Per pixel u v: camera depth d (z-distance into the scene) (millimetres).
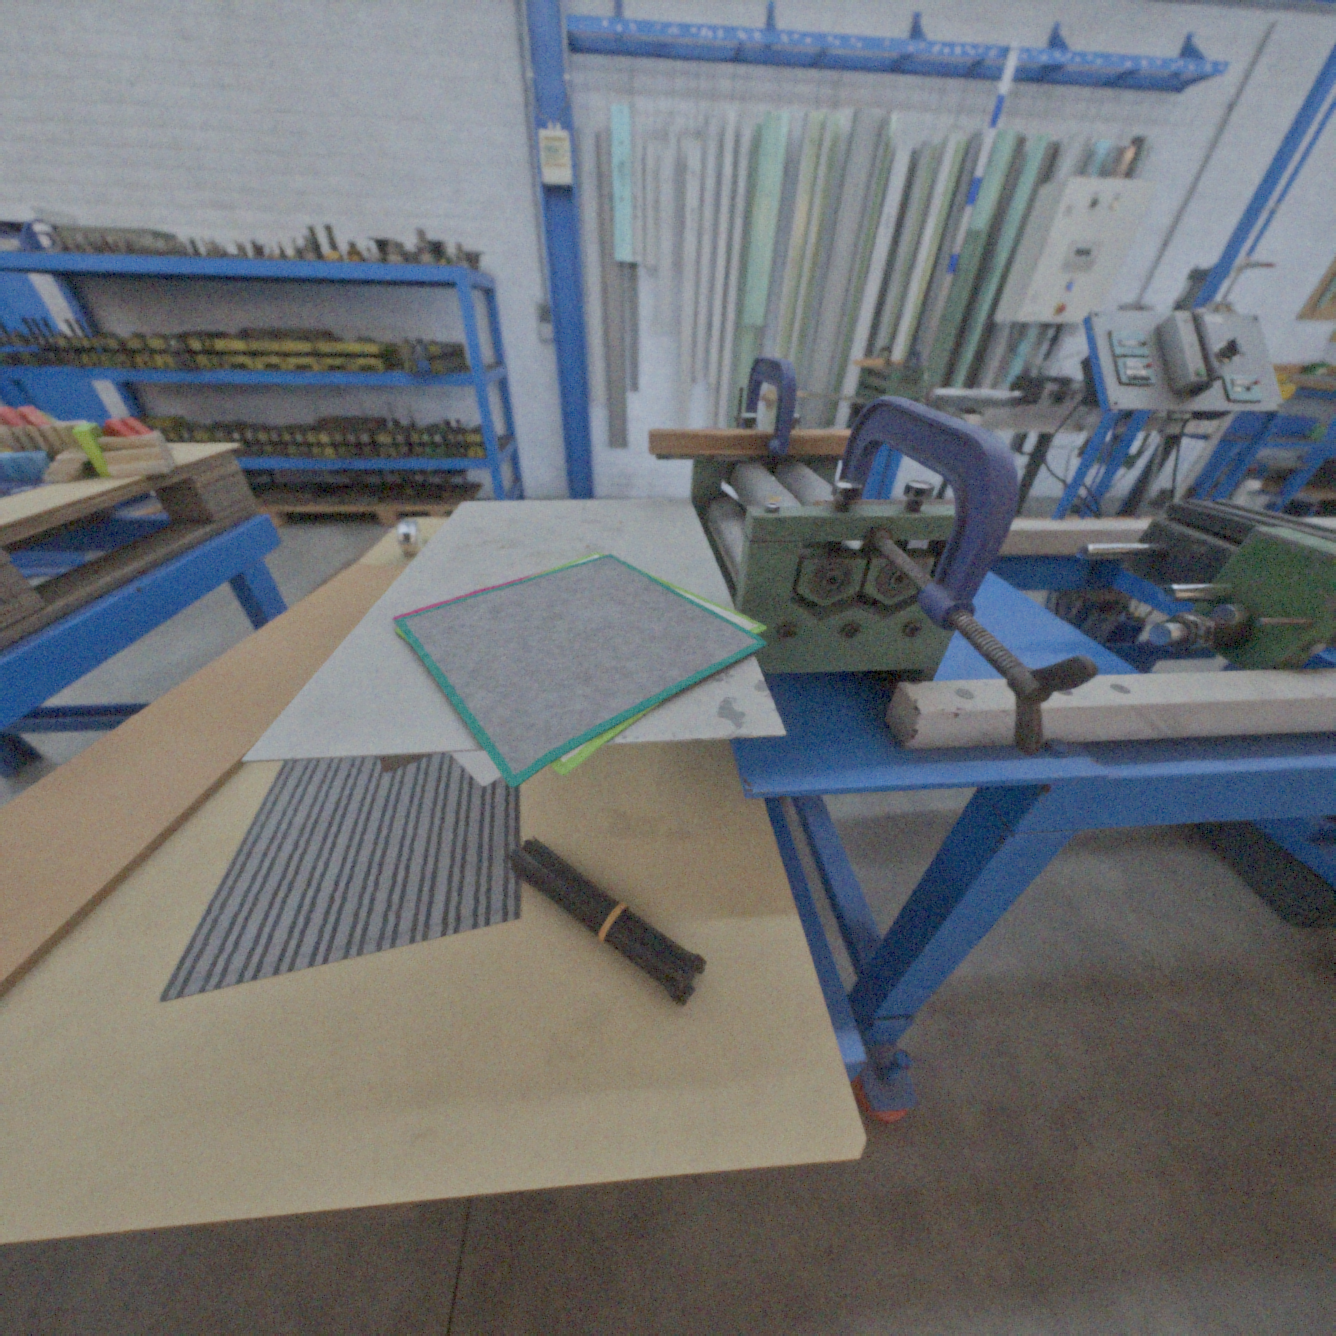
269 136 2477
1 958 396
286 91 2396
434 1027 373
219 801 541
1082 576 940
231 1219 292
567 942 426
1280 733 500
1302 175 2882
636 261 2811
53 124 2401
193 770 562
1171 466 3888
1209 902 1156
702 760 607
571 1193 750
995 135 2603
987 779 428
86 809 515
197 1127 325
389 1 2259
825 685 536
